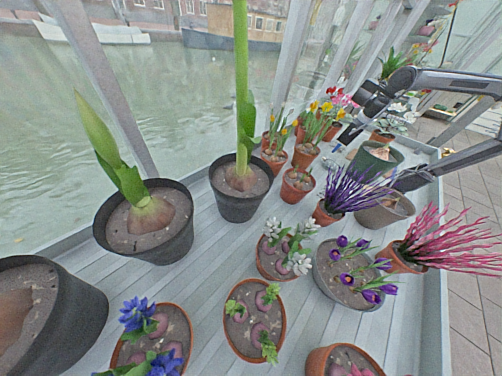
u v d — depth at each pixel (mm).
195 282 380
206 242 450
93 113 185
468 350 917
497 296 1144
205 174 628
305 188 517
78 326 245
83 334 259
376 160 603
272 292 267
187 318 262
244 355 244
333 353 256
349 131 566
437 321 344
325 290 358
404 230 554
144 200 289
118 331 311
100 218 301
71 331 233
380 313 377
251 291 300
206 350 305
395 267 411
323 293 393
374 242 508
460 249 327
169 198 369
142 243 290
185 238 347
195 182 607
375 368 248
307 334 337
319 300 382
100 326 301
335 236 509
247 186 406
